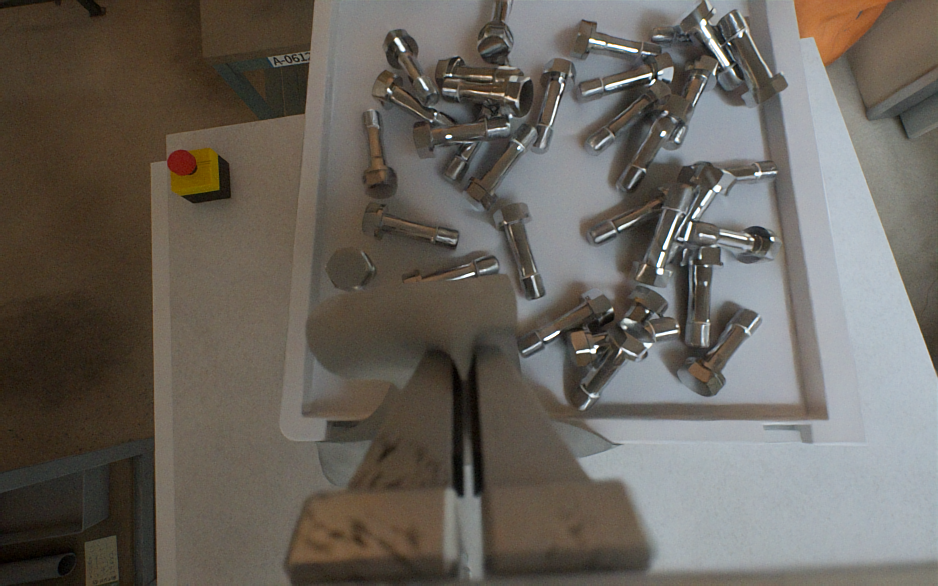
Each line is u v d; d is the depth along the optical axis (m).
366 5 0.329
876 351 0.626
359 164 0.303
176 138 0.713
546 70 0.290
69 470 1.060
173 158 0.620
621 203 0.294
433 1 0.328
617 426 0.251
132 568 1.231
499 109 0.284
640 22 0.321
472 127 0.273
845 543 0.578
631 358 0.224
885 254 0.653
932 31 1.398
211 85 1.723
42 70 1.751
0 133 1.699
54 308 1.558
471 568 0.581
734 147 0.301
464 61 0.318
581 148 0.303
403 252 0.290
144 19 1.789
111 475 1.269
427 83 0.281
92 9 1.763
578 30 0.293
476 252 0.289
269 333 0.648
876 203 1.577
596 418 0.253
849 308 0.639
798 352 0.273
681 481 0.597
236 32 0.787
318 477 0.607
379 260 0.290
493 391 0.081
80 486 1.261
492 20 0.289
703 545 0.581
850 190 0.674
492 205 0.281
